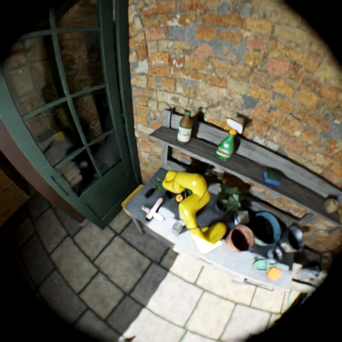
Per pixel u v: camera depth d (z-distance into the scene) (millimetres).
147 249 1314
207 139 763
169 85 737
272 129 555
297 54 287
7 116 306
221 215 851
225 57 483
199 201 529
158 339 552
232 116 660
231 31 386
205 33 446
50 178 634
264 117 547
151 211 812
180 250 1137
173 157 1152
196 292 961
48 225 1280
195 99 719
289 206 727
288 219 692
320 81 287
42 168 566
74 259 1065
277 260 535
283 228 735
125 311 757
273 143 592
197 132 773
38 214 1349
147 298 896
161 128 837
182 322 708
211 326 652
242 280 868
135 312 764
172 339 557
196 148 702
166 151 1005
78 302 709
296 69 331
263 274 515
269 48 350
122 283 986
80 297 760
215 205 837
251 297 838
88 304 726
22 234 1044
